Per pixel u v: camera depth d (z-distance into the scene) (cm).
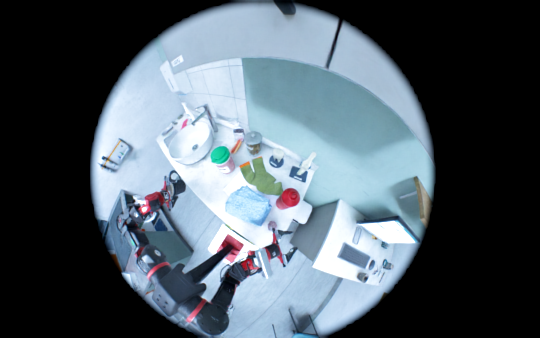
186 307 8.6
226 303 16.2
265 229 48.4
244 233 47.3
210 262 37.4
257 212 49.3
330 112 30.7
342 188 59.1
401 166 19.5
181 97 79.6
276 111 46.1
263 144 72.9
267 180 59.1
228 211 50.7
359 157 35.3
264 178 60.0
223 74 38.2
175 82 42.3
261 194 56.8
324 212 83.6
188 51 7.6
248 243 78.1
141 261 11.4
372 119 20.5
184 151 67.8
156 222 103.1
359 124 25.7
